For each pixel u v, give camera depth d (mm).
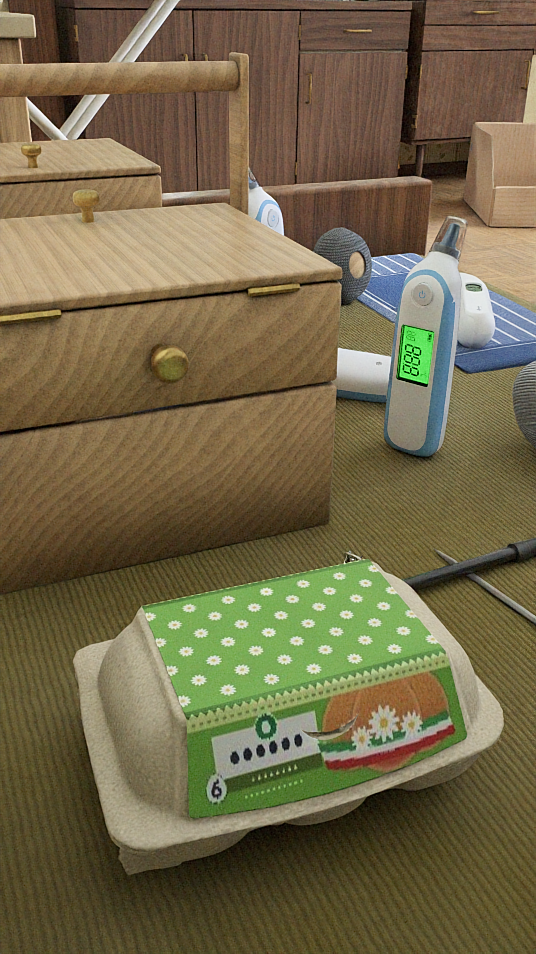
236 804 288
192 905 296
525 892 302
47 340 398
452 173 4118
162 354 401
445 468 576
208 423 450
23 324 390
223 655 309
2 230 505
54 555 451
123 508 454
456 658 319
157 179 711
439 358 547
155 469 450
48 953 281
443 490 550
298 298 438
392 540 499
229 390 447
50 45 3046
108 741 314
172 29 3005
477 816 330
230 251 467
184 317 419
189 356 429
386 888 303
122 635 329
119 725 303
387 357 670
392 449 600
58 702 381
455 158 4103
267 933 288
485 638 422
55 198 688
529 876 307
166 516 466
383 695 304
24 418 411
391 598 339
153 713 291
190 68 530
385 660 307
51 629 426
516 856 314
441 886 303
